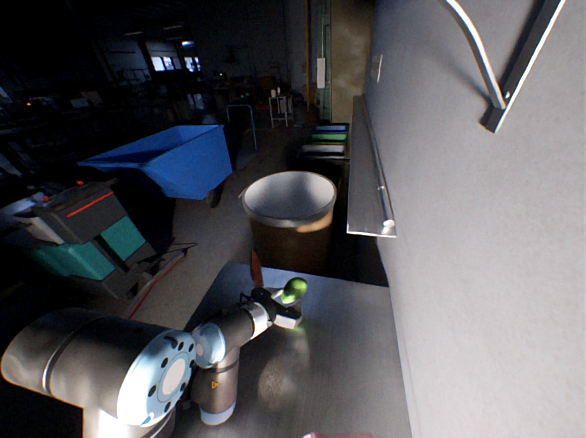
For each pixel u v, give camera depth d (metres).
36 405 1.187
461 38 0.352
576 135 0.161
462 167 0.313
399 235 0.606
